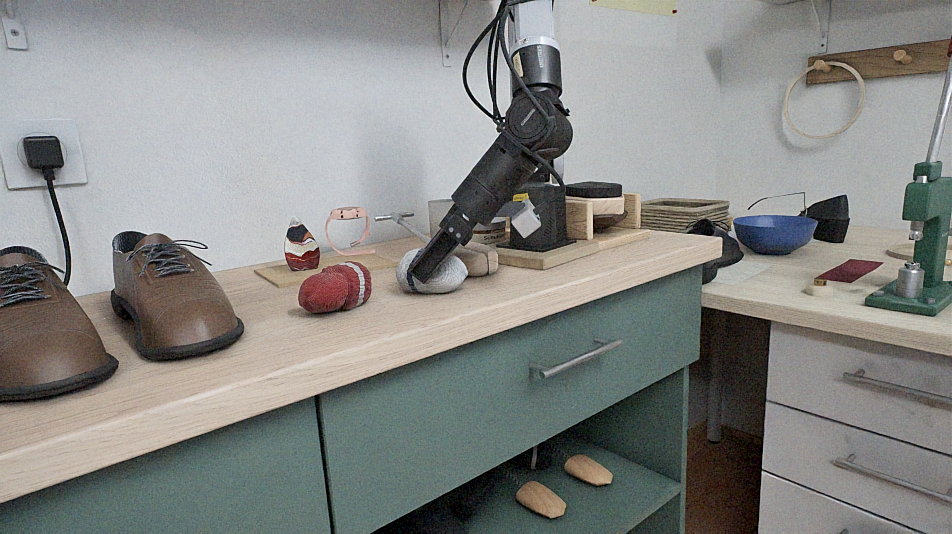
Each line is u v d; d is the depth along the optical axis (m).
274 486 0.548
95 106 0.794
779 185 1.729
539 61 0.663
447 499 1.086
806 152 1.658
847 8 1.523
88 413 0.444
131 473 0.467
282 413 0.542
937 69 1.398
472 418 0.700
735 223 1.329
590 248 0.890
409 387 0.632
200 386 0.482
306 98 0.977
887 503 0.953
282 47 0.941
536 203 0.853
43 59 0.753
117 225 0.830
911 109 1.462
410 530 0.936
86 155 0.795
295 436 0.554
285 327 0.622
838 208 1.373
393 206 1.115
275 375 0.504
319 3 0.969
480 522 1.018
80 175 0.787
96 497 0.454
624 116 1.526
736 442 1.977
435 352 0.614
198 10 0.857
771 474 1.095
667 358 0.967
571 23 1.352
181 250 0.652
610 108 1.485
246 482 0.529
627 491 1.082
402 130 1.104
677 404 1.071
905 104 1.469
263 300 0.733
